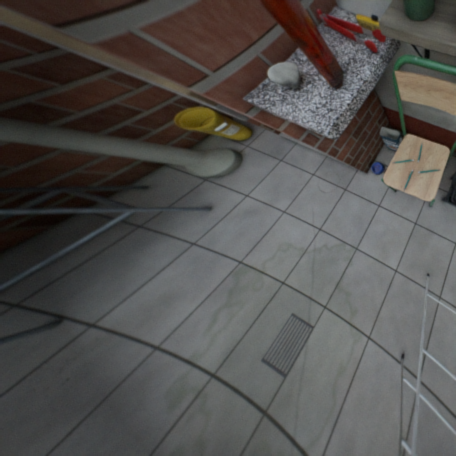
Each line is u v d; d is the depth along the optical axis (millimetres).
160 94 1116
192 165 1100
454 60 511
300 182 1151
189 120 1149
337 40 463
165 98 1130
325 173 1170
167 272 1000
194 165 1104
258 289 940
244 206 1105
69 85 980
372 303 885
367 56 441
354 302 890
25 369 925
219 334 894
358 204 1078
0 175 986
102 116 1043
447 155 698
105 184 1129
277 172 1185
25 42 917
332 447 762
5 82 921
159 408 842
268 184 1154
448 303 872
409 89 485
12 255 1073
